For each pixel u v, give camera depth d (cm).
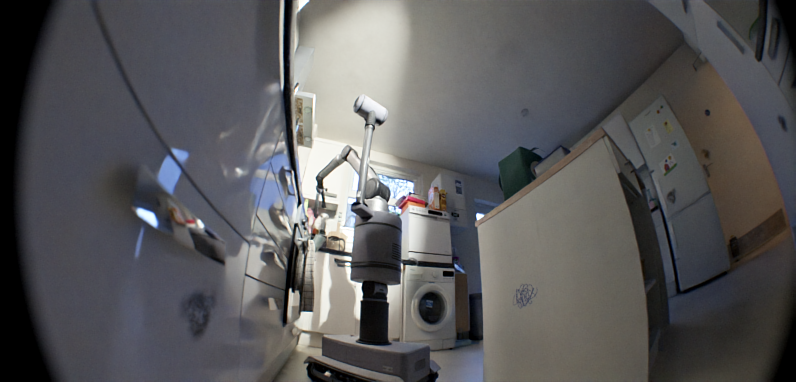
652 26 103.7
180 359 12.0
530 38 175.7
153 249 11.0
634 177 69.6
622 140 194.9
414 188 357.2
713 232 55.9
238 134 30.9
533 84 224.3
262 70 33.8
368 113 143.5
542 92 231.8
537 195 93.1
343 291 193.3
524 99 245.7
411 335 193.2
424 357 93.4
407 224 259.3
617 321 42.7
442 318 210.0
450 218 303.7
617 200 53.3
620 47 146.7
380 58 210.2
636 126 152.9
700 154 88.9
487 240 123.5
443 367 133.2
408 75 229.3
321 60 205.7
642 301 36.2
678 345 30.0
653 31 107.5
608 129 217.6
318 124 289.2
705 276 56.4
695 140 94.9
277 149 57.7
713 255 52.2
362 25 176.8
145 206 8.6
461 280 275.7
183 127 15.0
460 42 192.2
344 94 248.8
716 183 67.3
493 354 94.8
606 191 58.4
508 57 199.9
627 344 36.0
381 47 199.1
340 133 307.1
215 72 18.8
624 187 61.6
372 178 139.8
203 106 18.3
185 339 14.3
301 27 168.7
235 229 34.8
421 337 195.7
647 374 24.6
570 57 181.8
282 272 82.5
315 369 87.0
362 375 73.3
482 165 370.8
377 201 131.3
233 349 29.1
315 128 285.7
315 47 191.1
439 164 371.4
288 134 65.9
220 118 23.4
